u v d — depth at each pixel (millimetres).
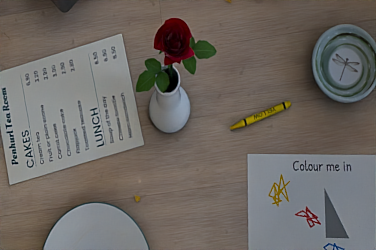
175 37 1161
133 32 1420
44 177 1395
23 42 1448
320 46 1346
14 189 1400
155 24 1416
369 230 1296
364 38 1337
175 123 1345
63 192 1385
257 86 1368
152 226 1351
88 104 1406
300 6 1383
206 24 1402
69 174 1390
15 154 1409
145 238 1333
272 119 1354
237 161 1349
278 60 1371
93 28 1433
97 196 1375
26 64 1437
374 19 1359
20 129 1416
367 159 1317
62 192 1386
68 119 1406
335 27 1342
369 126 1327
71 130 1402
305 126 1343
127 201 1365
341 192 1314
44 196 1389
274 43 1377
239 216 1332
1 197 1401
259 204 1330
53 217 1380
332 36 1349
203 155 1360
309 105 1348
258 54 1378
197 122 1372
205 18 1405
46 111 1415
